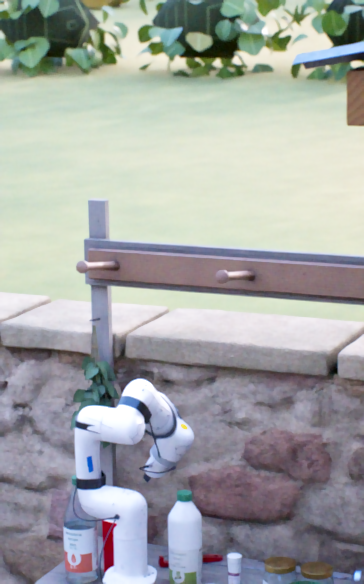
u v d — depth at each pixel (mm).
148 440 4056
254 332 3957
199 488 4018
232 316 4145
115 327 4073
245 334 3941
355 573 3695
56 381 4156
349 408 3798
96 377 3952
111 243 3879
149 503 4109
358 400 3792
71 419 4148
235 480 3966
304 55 2164
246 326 4026
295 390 3875
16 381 4189
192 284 3786
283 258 3693
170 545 3705
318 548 3934
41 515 4289
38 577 4297
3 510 4312
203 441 4005
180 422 3768
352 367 3741
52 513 4238
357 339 3890
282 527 3958
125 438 3535
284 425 3902
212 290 3790
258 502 3958
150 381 4034
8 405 4226
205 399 3974
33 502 4276
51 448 4211
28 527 4300
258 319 4108
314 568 3587
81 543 3751
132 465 4098
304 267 3653
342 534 3879
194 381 3967
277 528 3963
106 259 3871
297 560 3954
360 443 3833
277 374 3862
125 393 3583
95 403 3945
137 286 3874
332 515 3879
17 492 4289
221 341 3877
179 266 3790
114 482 4059
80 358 4091
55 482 4238
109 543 3827
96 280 3919
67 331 4058
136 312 4230
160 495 4092
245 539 4001
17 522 4304
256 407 3923
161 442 3763
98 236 3914
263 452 3914
